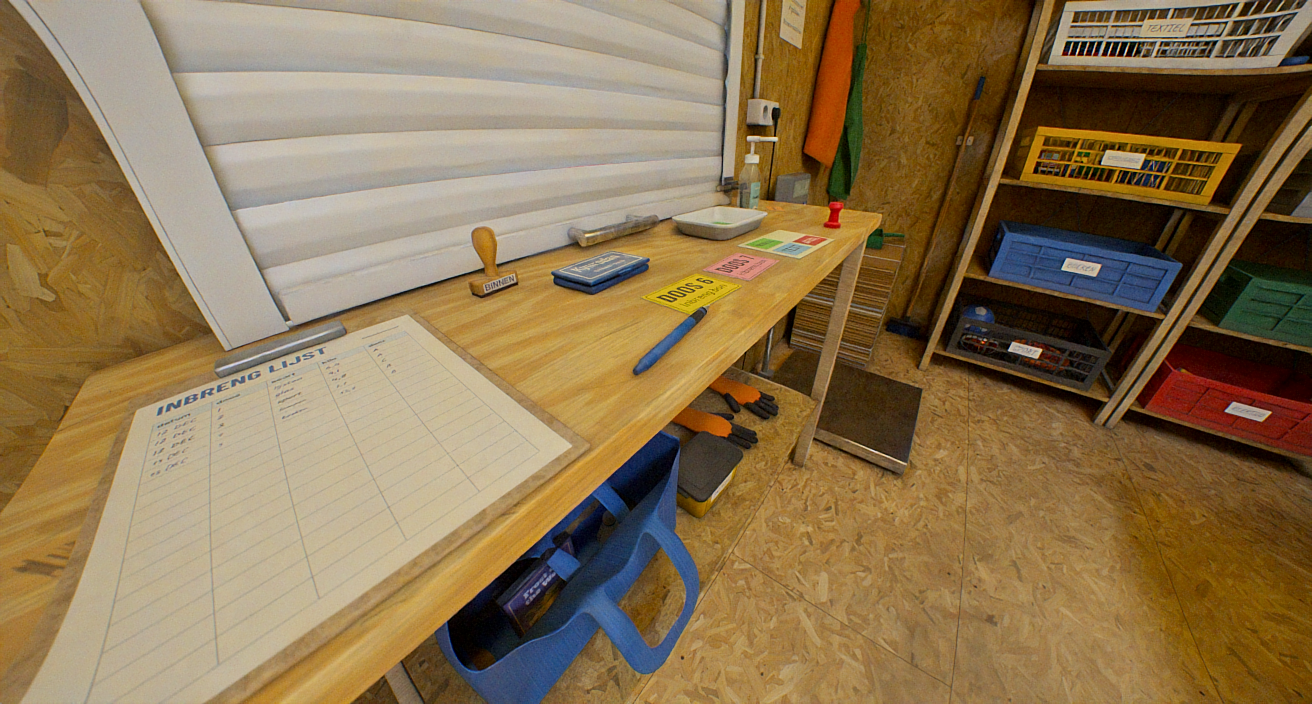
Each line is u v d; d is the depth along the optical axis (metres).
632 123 0.650
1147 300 1.196
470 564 0.152
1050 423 1.458
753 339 0.360
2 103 0.203
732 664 0.790
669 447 0.652
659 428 0.256
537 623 0.430
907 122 1.791
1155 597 0.818
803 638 0.831
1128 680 0.675
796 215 0.834
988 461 1.294
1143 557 0.918
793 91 1.285
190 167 0.248
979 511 1.112
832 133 1.450
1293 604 0.760
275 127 0.297
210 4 0.242
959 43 1.532
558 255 0.550
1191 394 1.194
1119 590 0.849
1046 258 1.363
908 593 0.909
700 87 0.779
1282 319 0.970
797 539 1.061
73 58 0.186
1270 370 1.217
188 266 0.264
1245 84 0.931
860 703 0.711
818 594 0.921
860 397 1.528
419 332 0.323
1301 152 0.834
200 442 0.195
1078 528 1.027
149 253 0.284
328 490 0.171
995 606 0.859
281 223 0.316
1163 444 1.304
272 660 0.106
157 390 0.240
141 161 0.224
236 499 0.162
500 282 0.416
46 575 0.123
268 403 0.230
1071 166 1.201
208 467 0.179
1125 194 1.128
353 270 0.377
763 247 0.574
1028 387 1.690
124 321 0.281
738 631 0.851
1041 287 1.403
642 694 0.741
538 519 0.180
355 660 0.118
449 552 0.151
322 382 0.253
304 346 0.296
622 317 0.357
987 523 1.072
